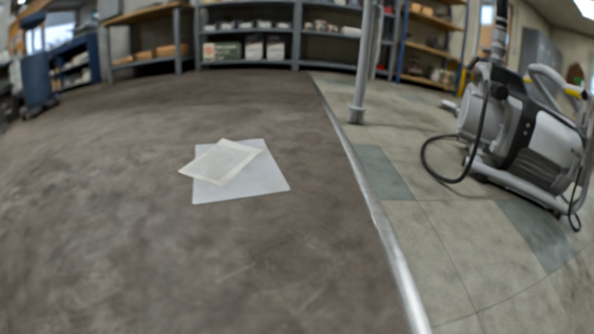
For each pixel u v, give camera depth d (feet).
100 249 1.013
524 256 0.998
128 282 0.885
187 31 8.212
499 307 0.741
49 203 1.234
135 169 1.792
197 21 6.962
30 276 0.651
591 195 1.663
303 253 1.177
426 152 2.417
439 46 7.050
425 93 6.971
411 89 7.224
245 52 8.865
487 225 1.330
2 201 1.045
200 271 1.026
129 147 2.174
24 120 4.048
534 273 0.844
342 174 1.887
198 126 2.716
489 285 0.885
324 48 8.744
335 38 8.485
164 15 7.495
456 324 0.740
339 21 8.069
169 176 1.731
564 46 4.749
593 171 3.284
